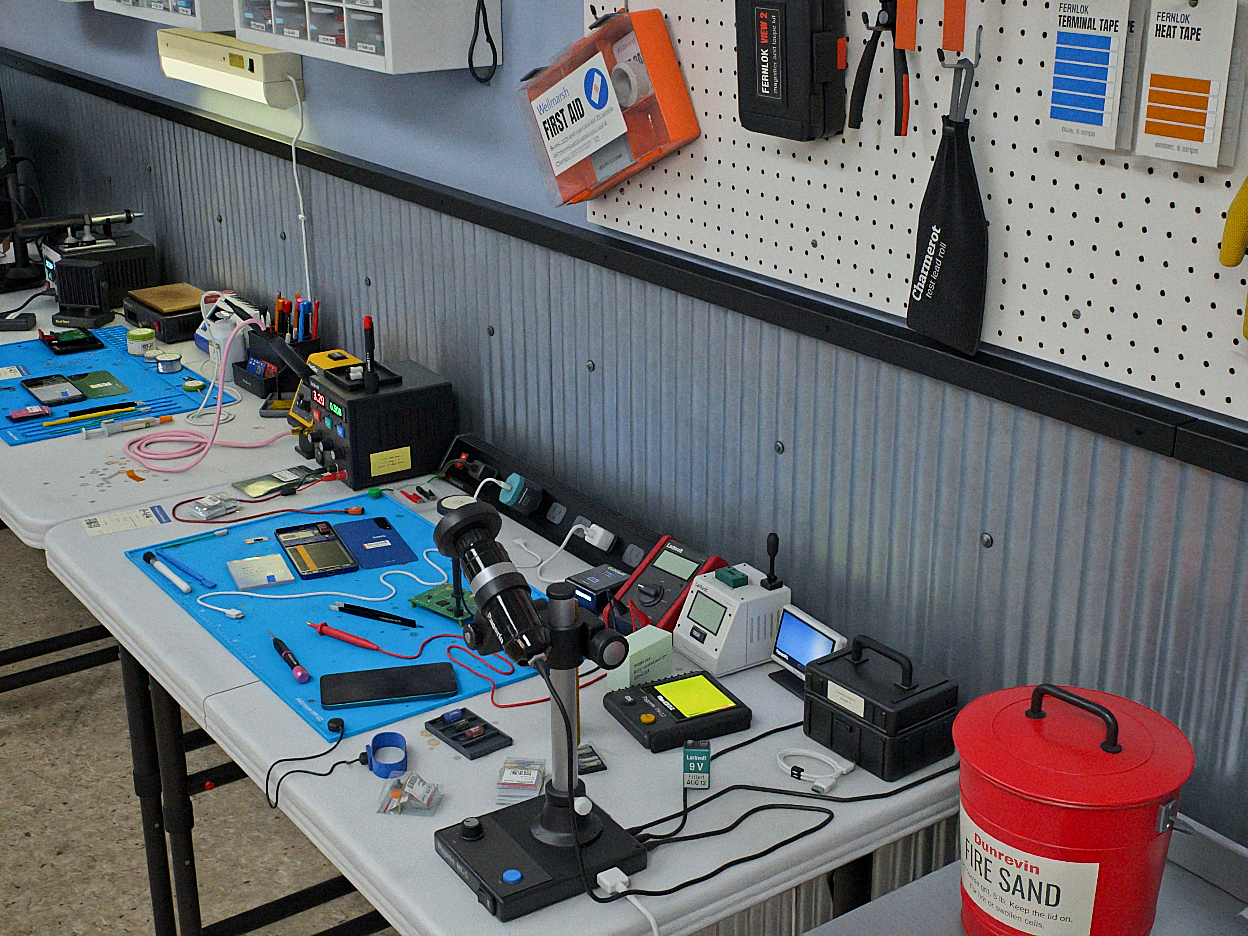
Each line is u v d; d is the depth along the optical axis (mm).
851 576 1853
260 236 3031
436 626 1975
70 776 3358
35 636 3950
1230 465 1400
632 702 1757
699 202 1941
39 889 2998
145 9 2840
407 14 2162
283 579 2091
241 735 1749
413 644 1932
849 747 1678
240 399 2781
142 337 3009
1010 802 1287
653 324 2070
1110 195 1461
